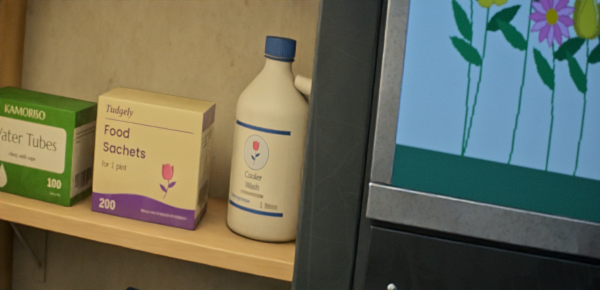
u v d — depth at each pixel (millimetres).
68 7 1370
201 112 1171
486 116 653
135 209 1189
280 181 1176
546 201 654
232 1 1337
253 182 1176
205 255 1136
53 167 1191
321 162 674
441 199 659
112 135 1180
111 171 1186
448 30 651
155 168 1181
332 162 673
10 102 1193
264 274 1129
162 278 1394
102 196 1190
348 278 680
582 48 639
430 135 660
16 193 1204
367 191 674
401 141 663
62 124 1183
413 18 653
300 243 682
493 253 661
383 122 659
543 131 649
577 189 650
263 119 1166
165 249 1142
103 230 1150
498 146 654
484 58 649
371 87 664
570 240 650
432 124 659
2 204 1166
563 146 648
